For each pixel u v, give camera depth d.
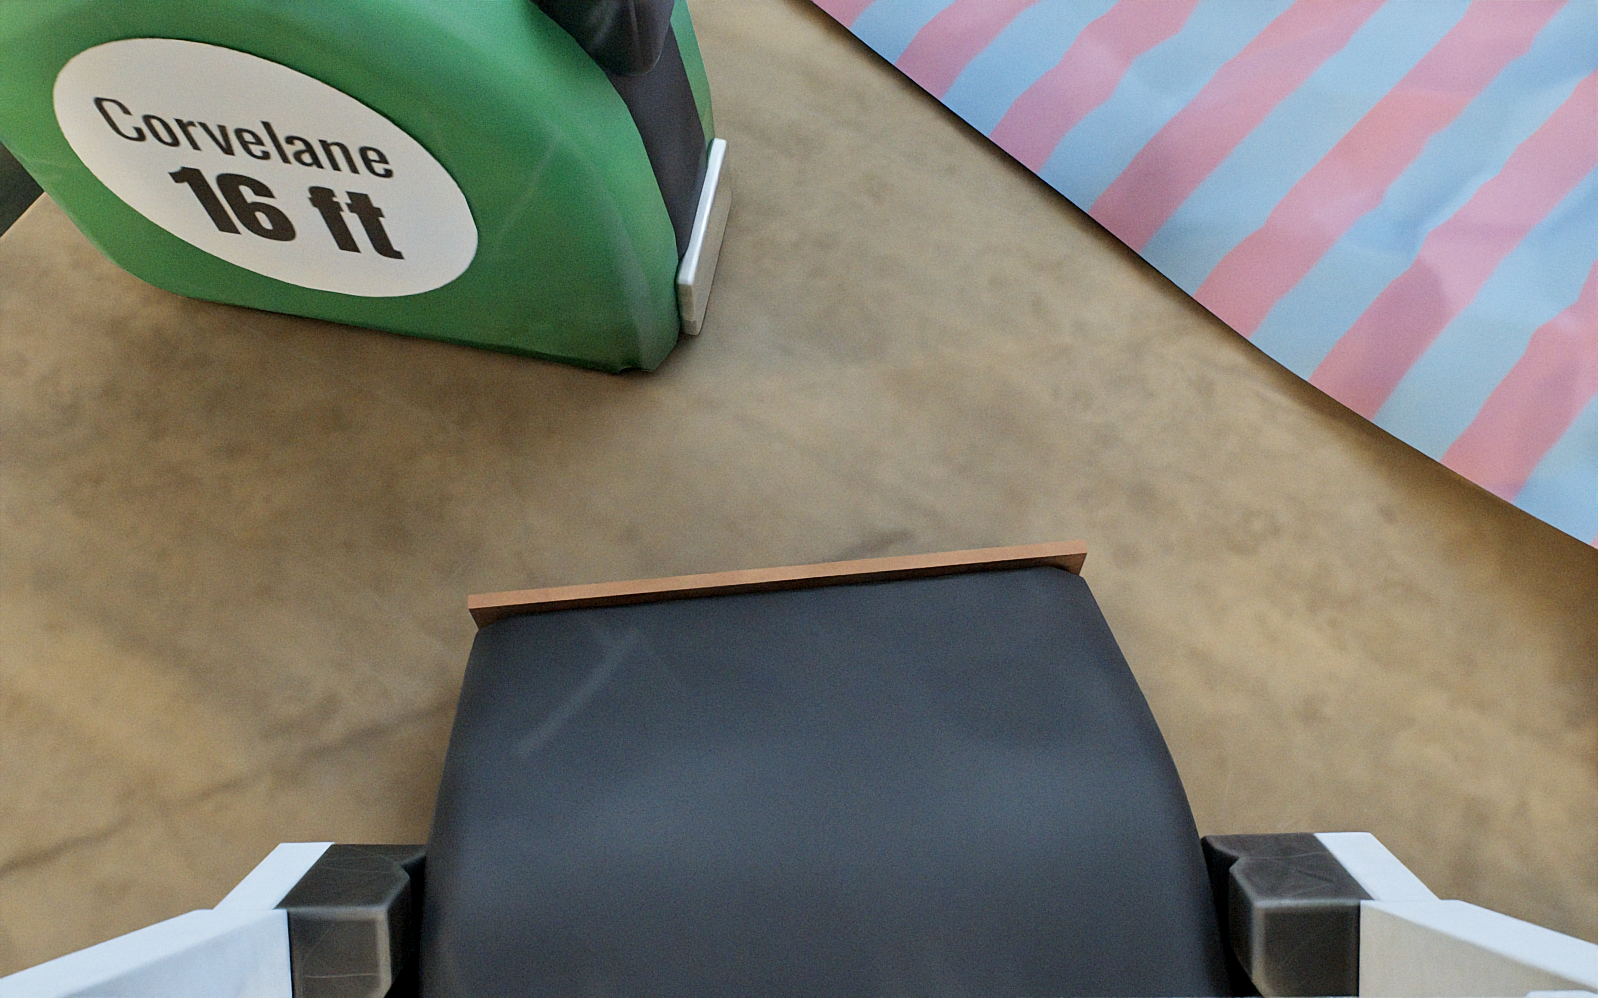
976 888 0.115
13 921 0.151
